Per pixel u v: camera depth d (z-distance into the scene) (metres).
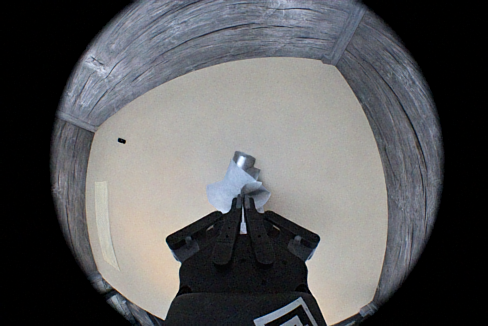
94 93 0.249
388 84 0.159
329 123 0.305
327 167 0.280
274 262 0.053
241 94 0.352
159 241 0.273
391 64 0.117
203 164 0.312
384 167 0.246
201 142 0.327
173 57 0.313
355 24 0.139
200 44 0.294
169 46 0.260
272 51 0.362
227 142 0.319
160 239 0.274
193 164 0.315
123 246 0.272
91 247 0.271
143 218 0.293
